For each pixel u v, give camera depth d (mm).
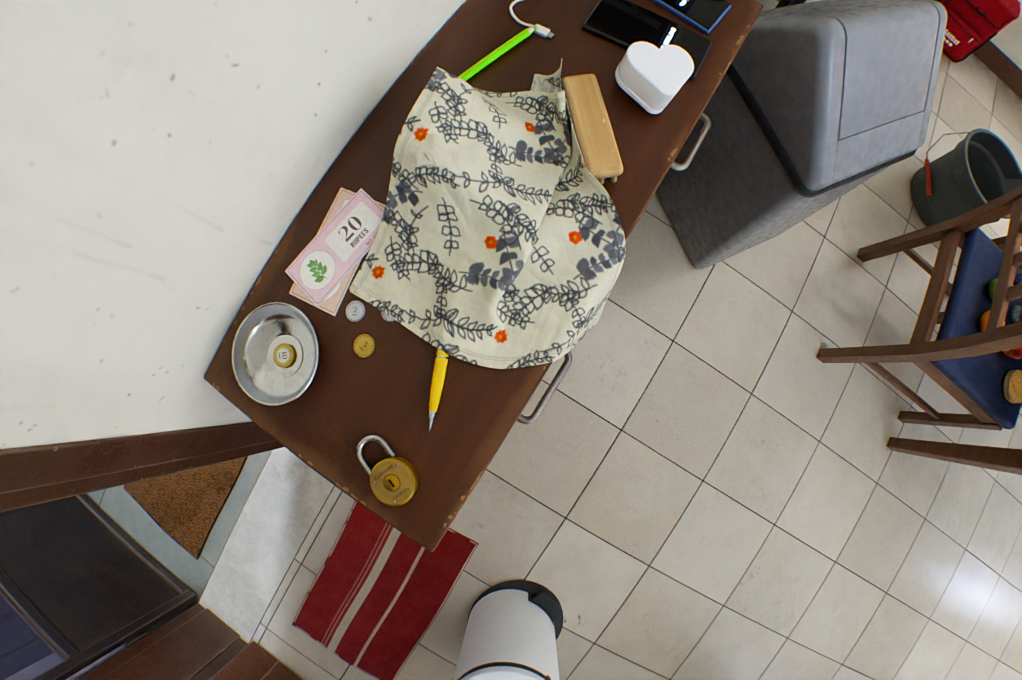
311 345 466
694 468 1287
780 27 579
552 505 1281
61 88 182
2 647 624
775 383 1306
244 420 620
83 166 224
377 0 387
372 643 1237
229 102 313
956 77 1411
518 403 471
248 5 269
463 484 464
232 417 584
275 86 348
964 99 1402
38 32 152
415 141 408
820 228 1348
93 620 874
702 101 500
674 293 1330
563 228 477
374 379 473
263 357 469
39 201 204
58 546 990
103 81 205
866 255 1298
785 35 576
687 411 1301
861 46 525
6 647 631
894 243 1161
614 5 502
